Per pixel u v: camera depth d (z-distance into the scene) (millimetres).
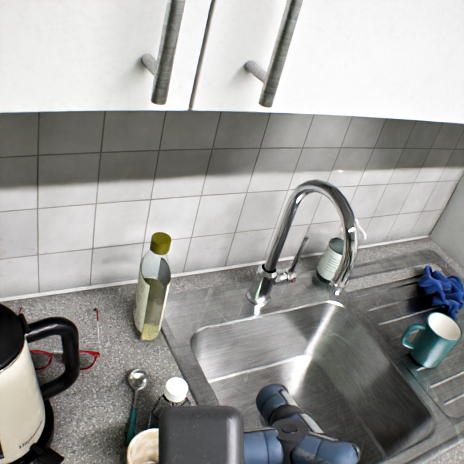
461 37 493
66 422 700
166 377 812
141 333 850
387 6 426
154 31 351
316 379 1100
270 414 233
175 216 918
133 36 347
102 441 690
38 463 633
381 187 1146
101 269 919
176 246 969
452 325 966
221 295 1003
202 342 944
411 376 932
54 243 832
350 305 1068
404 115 533
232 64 399
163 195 873
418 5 440
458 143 1177
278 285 1001
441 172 1223
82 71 347
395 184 1164
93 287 936
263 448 187
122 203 844
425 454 786
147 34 350
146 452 658
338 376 1092
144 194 853
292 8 340
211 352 977
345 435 990
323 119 925
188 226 949
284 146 926
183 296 973
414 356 973
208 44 378
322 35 418
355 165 1052
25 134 684
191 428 98
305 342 1123
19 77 328
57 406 717
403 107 524
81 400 737
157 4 339
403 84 501
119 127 748
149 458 671
